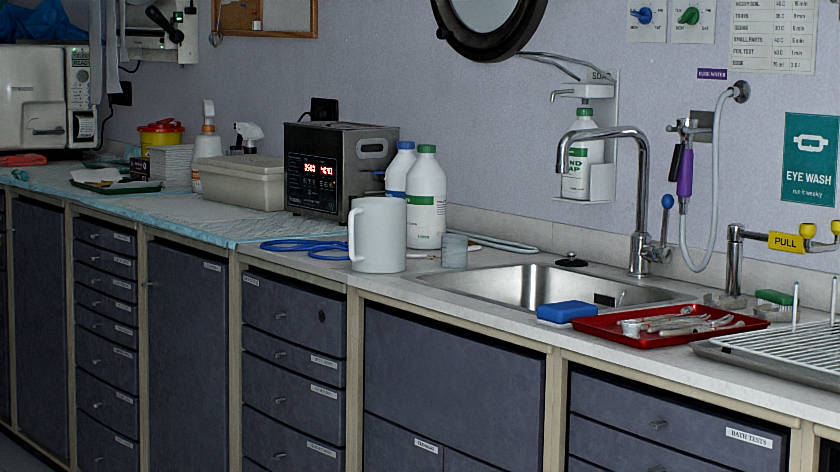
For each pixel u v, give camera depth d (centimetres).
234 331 314.7
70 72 477.4
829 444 181.5
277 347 296.3
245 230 325.4
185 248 338.7
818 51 241.1
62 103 478.5
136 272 358.3
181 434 338.9
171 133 434.0
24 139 472.4
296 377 290.6
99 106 502.8
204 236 319.1
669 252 268.5
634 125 279.3
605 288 270.4
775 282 250.5
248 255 305.6
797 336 220.1
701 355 205.7
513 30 303.6
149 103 467.5
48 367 412.1
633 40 277.0
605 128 263.8
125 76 482.1
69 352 400.0
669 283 266.9
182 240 332.1
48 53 471.9
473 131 322.8
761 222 254.2
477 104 320.8
